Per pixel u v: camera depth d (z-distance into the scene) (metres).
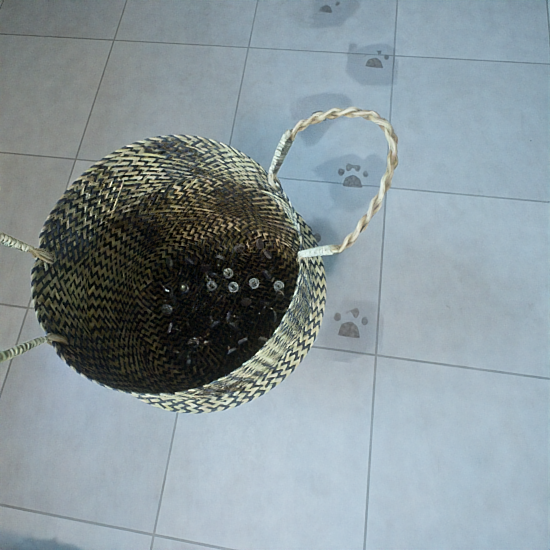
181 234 0.614
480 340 0.562
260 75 0.728
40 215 0.673
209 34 0.766
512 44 0.710
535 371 0.545
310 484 0.523
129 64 0.758
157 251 0.612
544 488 0.503
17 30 0.805
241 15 0.775
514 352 0.554
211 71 0.739
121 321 0.530
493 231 0.608
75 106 0.737
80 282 0.422
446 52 0.715
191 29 0.773
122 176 0.403
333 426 0.542
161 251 0.617
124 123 0.718
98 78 0.753
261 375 0.396
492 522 0.496
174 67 0.748
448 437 0.528
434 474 0.516
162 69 0.749
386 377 0.556
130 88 0.741
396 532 0.500
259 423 0.550
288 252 0.591
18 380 0.591
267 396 0.560
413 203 0.632
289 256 0.592
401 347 0.567
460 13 0.739
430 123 0.673
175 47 0.763
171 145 0.377
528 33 0.714
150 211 0.528
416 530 0.499
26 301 0.628
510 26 0.722
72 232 0.389
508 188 0.628
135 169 0.404
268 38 0.753
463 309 0.577
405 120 0.678
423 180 0.642
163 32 0.776
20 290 0.634
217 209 0.582
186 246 0.629
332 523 0.508
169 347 0.585
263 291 0.605
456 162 0.648
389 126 0.243
